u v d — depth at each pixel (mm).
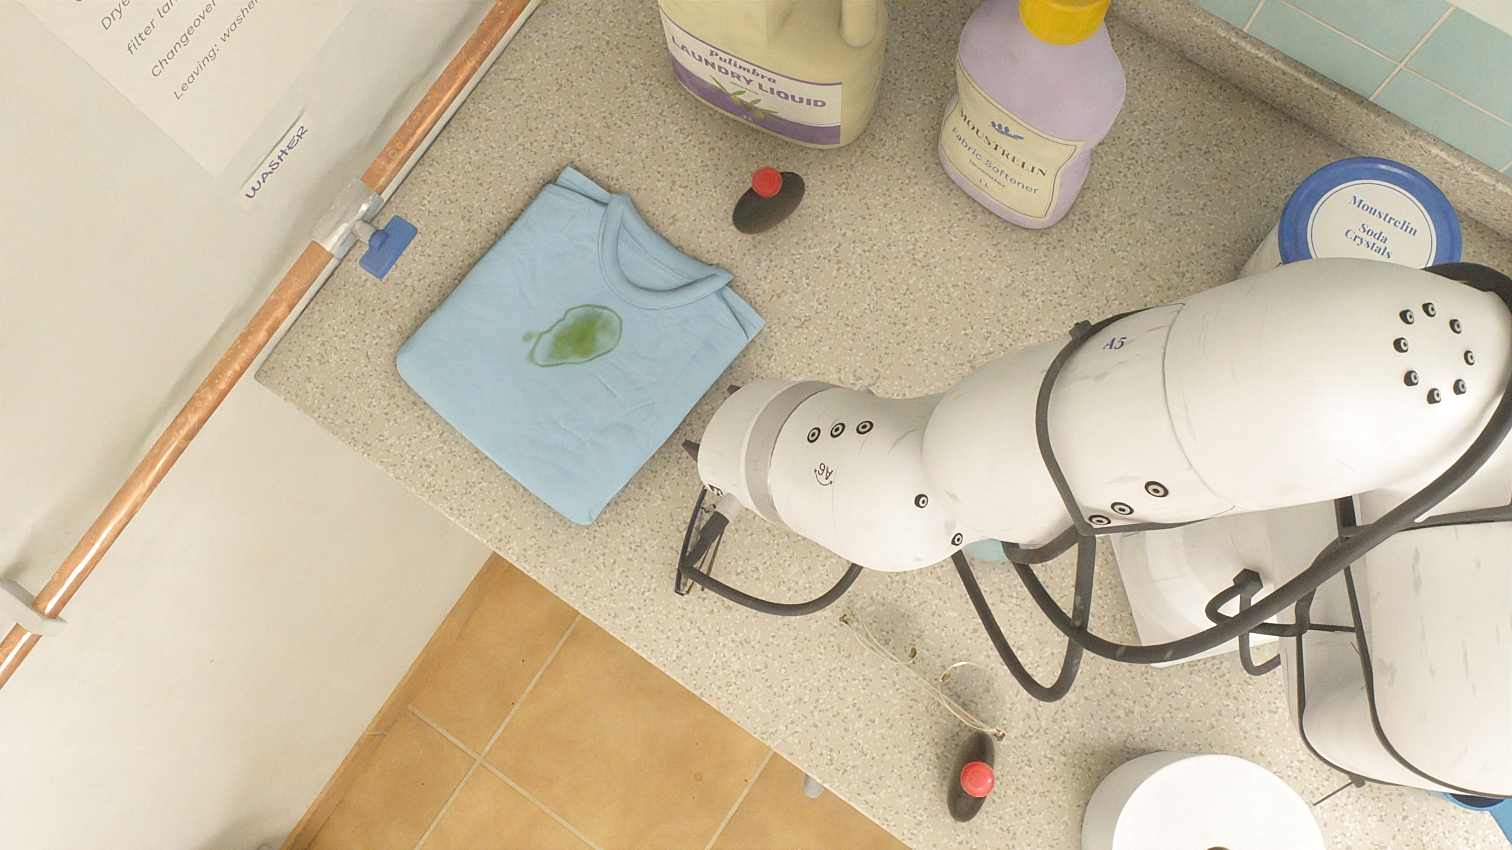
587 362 933
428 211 979
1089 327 463
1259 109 955
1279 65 910
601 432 915
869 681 883
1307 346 382
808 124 927
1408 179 805
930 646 886
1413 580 431
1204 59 954
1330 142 946
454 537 1582
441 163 987
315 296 970
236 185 817
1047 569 892
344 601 1386
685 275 947
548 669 1795
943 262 945
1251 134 951
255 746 1403
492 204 977
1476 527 417
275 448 1058
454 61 885
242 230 849
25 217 678
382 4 841
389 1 845
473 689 1795
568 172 965
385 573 1446
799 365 935
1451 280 411
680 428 930
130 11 656
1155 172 950
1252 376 393
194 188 783
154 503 947
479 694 1793
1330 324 382
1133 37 974
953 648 885
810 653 890
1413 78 853
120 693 1068
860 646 889
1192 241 936
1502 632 408
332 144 882
